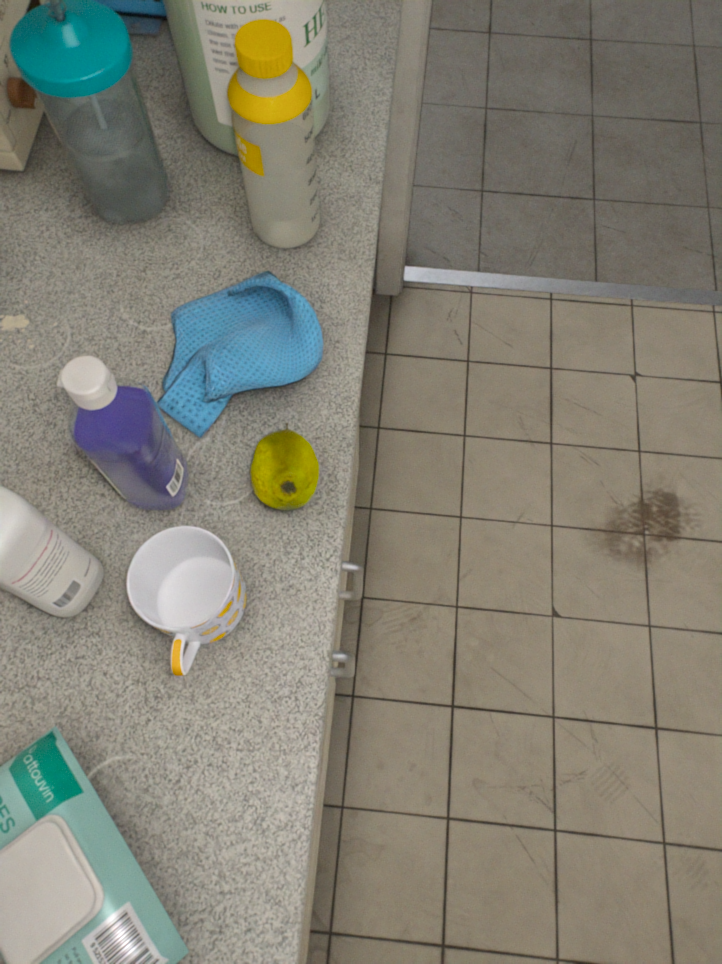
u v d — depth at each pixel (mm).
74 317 726
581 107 2073
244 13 650
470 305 1816
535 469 1649
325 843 1357
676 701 1462
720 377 1747
